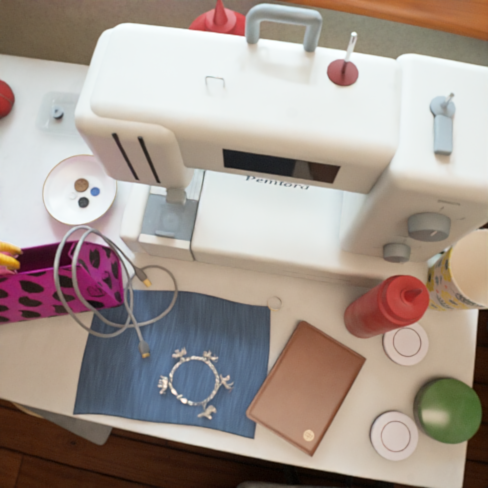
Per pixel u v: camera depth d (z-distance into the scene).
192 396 0.571
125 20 0.782
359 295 0.610
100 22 0.797
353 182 0.395
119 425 0.562
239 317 0.600
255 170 0.403
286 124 0.356
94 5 0.757
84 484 1.213
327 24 0.703
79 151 0.669
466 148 0.351
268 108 0.359
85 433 0.820
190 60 0.372
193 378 0.578
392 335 0.581
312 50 0.374
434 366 0.584
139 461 1.233
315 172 0.387
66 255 0.581
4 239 0.630
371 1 0.598
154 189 0.574
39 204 0.646
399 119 0.360
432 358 0.586
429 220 0.384
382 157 0.354
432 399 0.543
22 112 0.689
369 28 0.693
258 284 0.614
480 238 0.511
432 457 0.551
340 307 0.606
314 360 0.572
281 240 0.556
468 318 0.601
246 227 0.561
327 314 0.603
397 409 0.568
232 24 0.480
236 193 0.573
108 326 0.596
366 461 0.551
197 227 0.561
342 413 0.567
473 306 0.483
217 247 0.554
